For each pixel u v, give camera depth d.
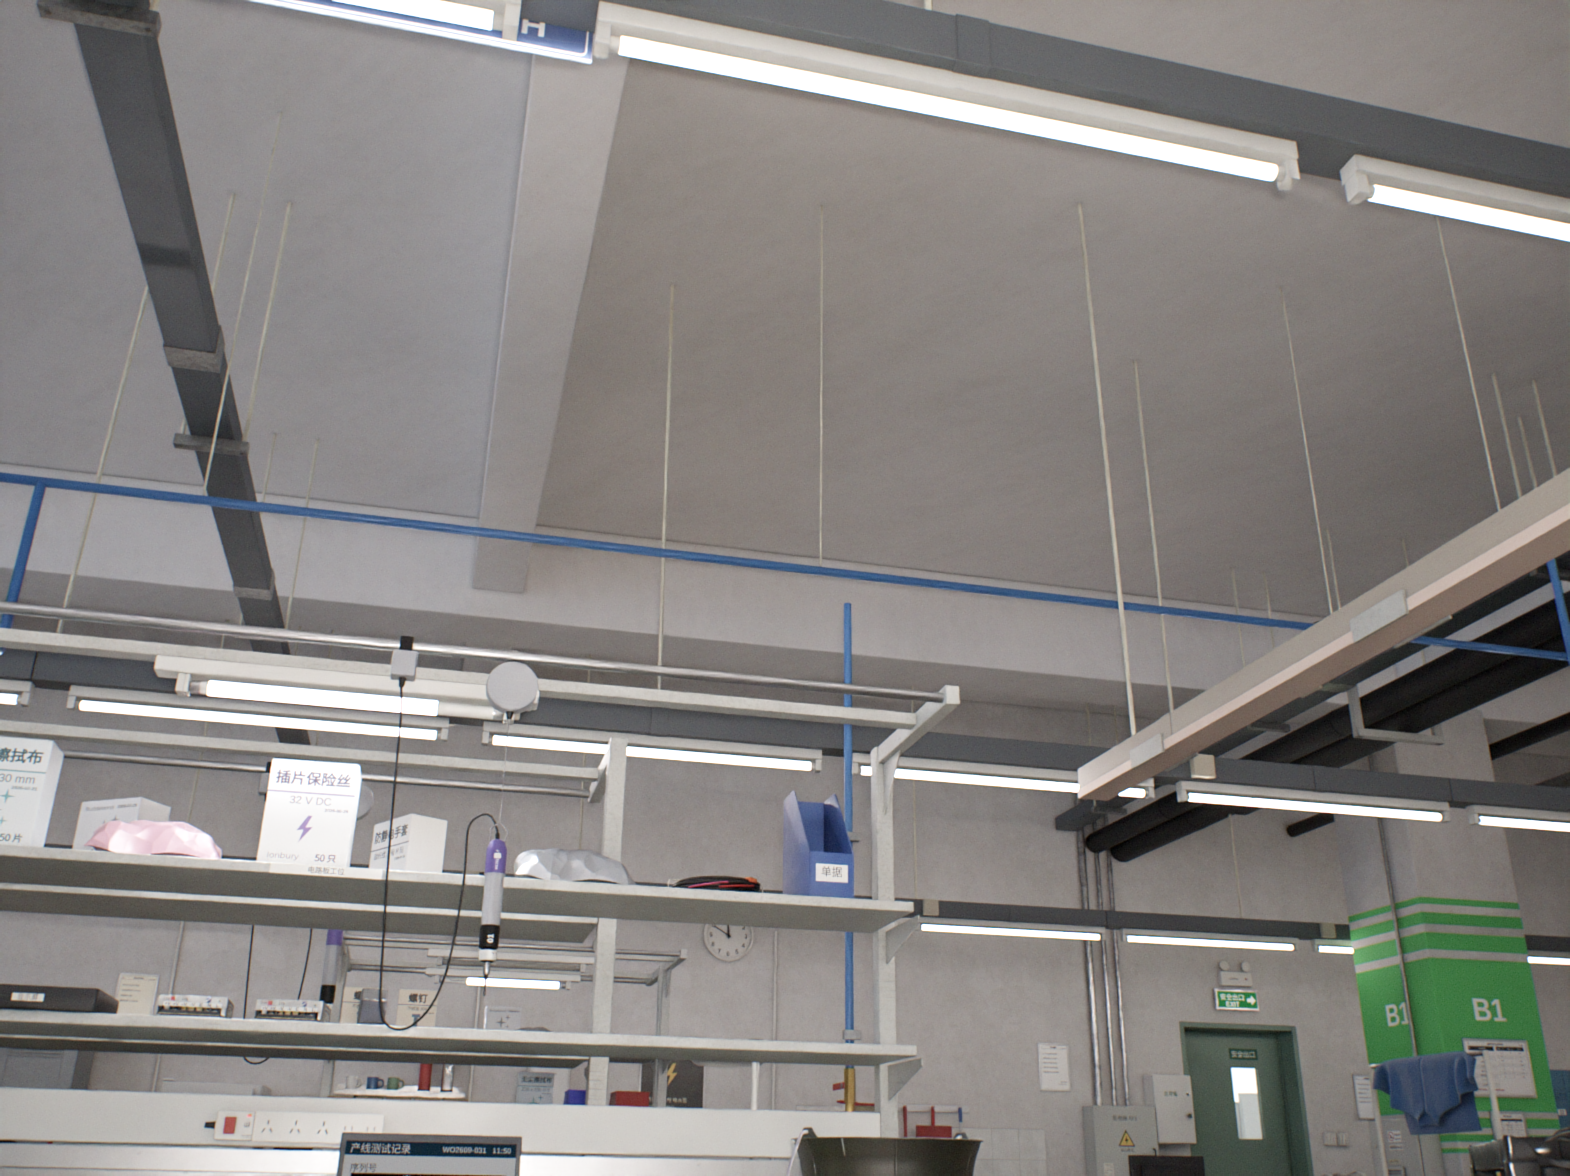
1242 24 4.502
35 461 7.378
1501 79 4.704
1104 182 5.226
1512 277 5.728
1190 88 2.406
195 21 4.542
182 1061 8.536
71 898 2.821
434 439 7.110
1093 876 10.518
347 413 6.878
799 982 9.664
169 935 8.790
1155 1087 9.849
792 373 6.490
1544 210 2.566
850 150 5.083
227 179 5.267
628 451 7.203
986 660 8.406
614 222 5.483
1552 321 6.014
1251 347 6.238
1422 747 8.788
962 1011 9.870
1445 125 2.539
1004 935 10.164
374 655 9.806
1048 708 10.974
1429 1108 6.764
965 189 5.274
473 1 2.144
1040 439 7.033
